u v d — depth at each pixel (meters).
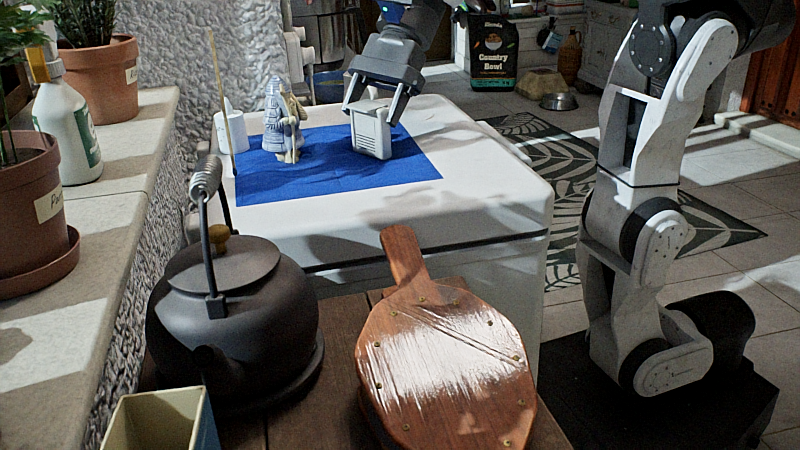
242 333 0.512
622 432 1.333
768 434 1.532
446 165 0.895
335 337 0.651
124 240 0.603
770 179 2.893
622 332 1.280
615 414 1.380
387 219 0.757
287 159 0.922
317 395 0.574
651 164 1.112
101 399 0.527
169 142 1.122
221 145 0.967
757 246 2.347
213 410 0.533
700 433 1.322
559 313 2.013
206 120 1.203
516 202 0.791
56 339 0.463
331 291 0.782
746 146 3.283
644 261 1.149
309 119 1.120
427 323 0.562
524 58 4.570
